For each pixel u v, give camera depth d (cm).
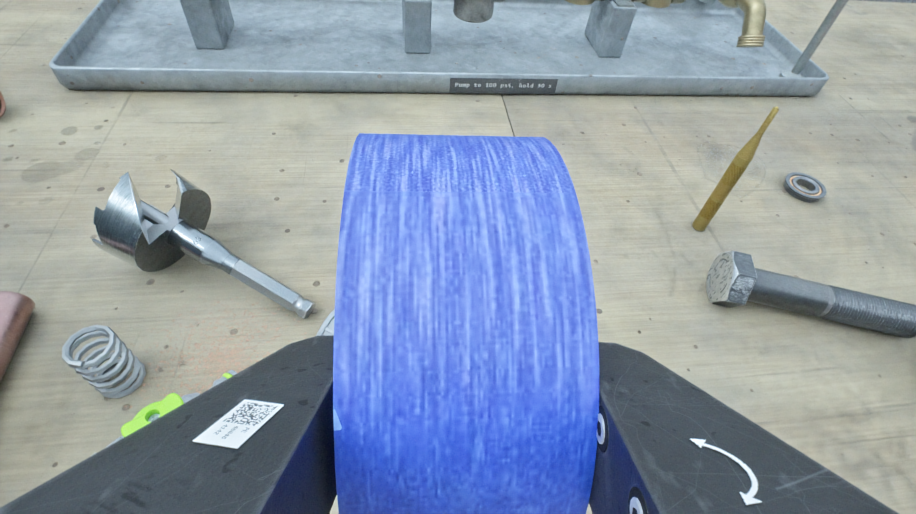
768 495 6.7
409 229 9.6
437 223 9.8
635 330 32.5
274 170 39.6
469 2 50.4
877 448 28.5
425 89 48.1
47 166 37.6
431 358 8.9
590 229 38.3
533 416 9.1
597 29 55.9
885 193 44.6
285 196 37.8
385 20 57.5
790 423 29.1
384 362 8.8
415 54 52.9
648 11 65.6
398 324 8.9
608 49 55.4
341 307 8.9
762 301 33.2
